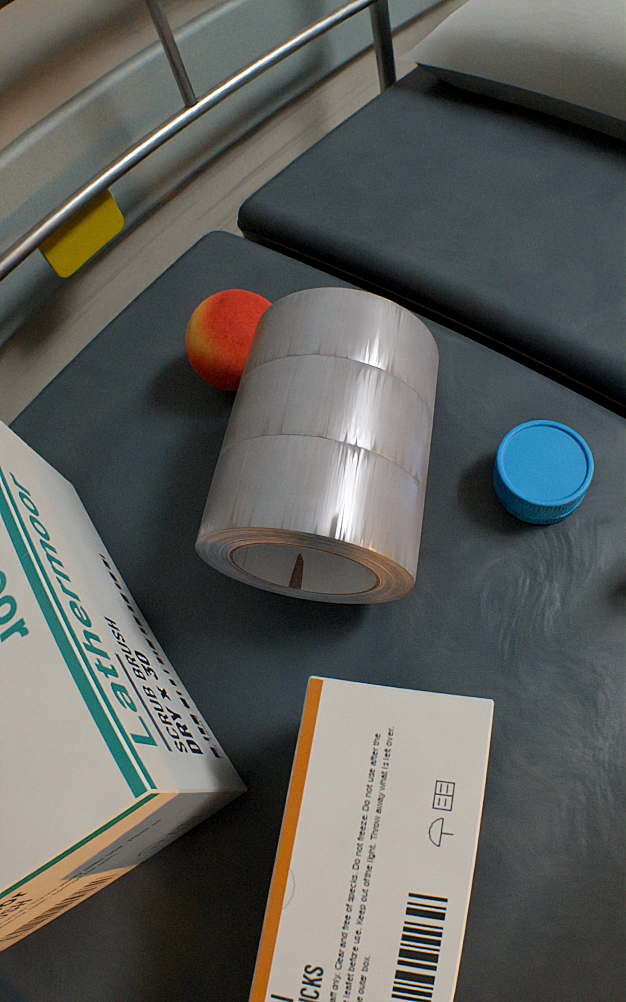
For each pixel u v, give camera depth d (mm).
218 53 580
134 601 388
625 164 502
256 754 336
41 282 582
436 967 186
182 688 353
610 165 504
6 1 334
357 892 202
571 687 323
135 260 692
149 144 508
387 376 307
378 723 229
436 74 593
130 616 356
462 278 466
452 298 466
